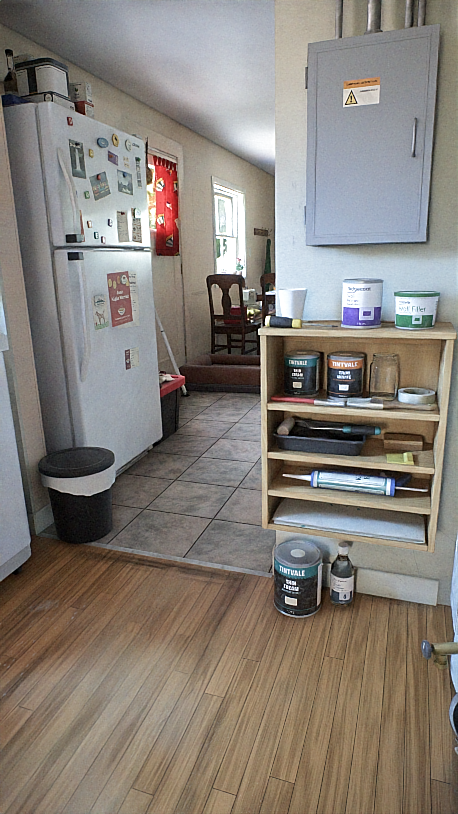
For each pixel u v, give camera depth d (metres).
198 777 1.146
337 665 1.456
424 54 1.233
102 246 2.361
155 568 1.946
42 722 1.295
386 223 1.361
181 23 2.745
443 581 1.676
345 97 1.313
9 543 1.797
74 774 1.159
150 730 1.267
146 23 2.732
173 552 2.052
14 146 2.051
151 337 2.859
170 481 2.719
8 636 1.604
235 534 2.174
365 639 1.552
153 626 1.634
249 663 1.473
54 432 2.373
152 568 1.947
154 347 2.901
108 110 3.488
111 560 2.006
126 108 3.881
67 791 1.121
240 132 5.152
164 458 3.040
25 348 2.091
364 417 1.612
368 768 1.155
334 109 1.329
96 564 1.982
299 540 1.755
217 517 2.323
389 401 1.468
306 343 1.610
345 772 1.147
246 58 3.253
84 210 2.205
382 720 1.276
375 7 1.268
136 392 2.740
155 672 1.449
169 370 4.901
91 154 2.212
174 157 4.696
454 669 1.315
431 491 1.454
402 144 1.300
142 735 1.253
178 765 1.175
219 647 1.537
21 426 2.099
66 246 2.153
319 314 1.578
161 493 2.585
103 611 1.711
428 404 1.428
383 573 1.726
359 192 1.362
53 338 2.235
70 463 2.094
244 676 1.426
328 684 1.391
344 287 1.383
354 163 1.348
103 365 2.425
